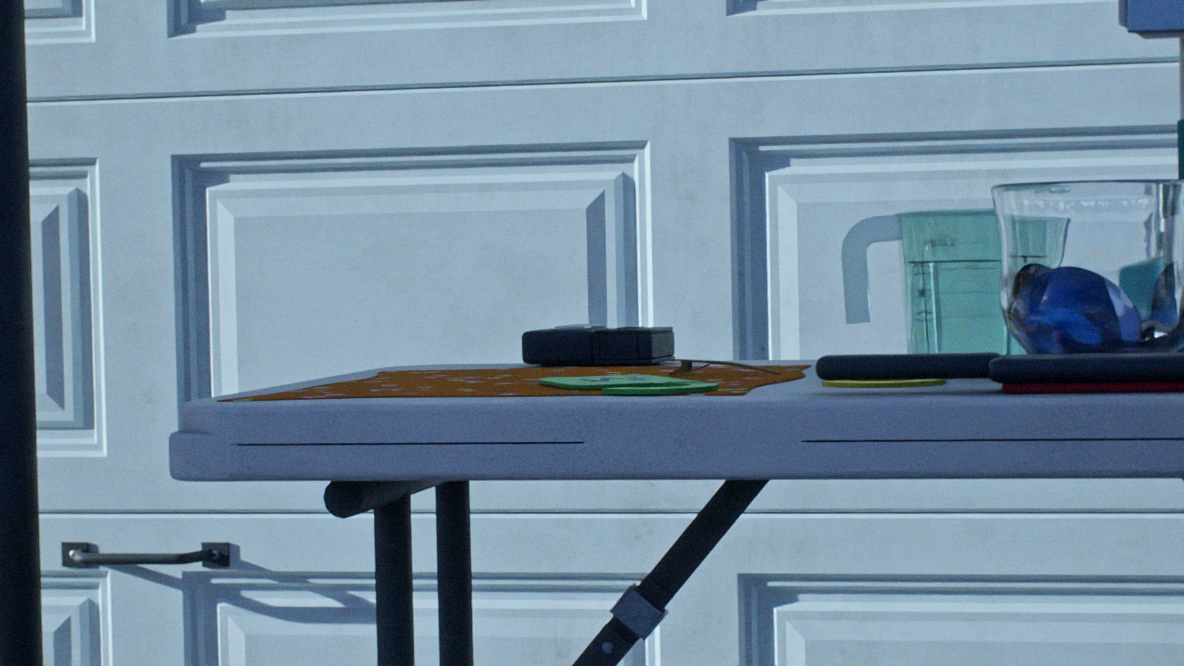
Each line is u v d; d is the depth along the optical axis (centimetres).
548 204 270.2
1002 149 261.5
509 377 169.0
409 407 142.5
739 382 155.7
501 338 271.7
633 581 270.3
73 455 281.9
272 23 276.0
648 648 270.2
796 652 266.7
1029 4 259.1
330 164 275.5
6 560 172.8
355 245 274.5
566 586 272.1
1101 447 134.9
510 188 271.3
